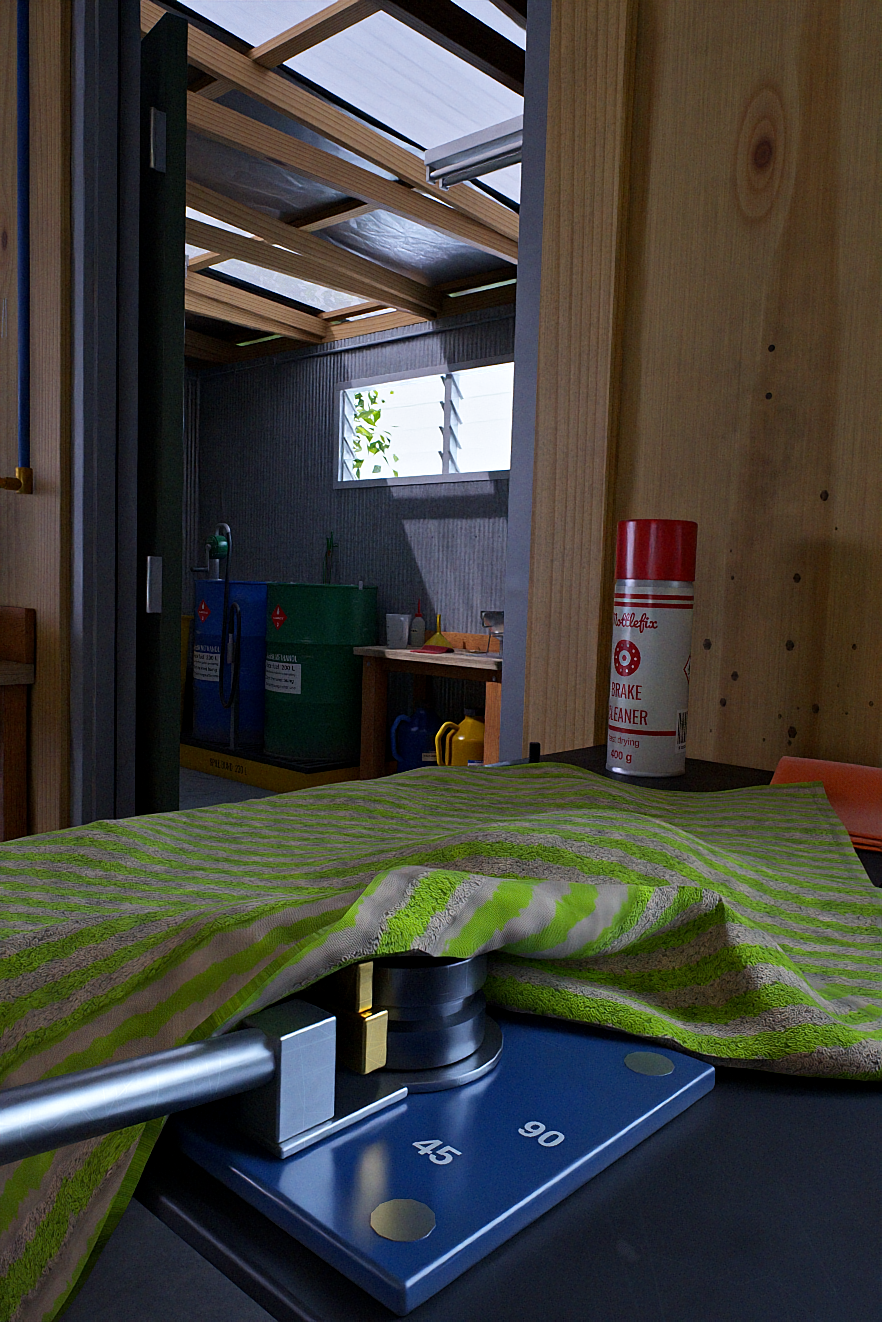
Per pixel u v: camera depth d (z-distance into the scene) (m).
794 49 0.817
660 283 0.910
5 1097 0.198
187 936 0.305
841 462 0.804
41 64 1.666
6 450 1.856
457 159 3.008
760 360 0.847
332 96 3.274
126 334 1.695
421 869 0.292
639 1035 0.311
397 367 5.212
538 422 0.987
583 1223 0.235
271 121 3.419
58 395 1.669
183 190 1.746
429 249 4.471
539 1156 0.248
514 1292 0.212
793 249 0.824
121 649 1.736
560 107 0.955
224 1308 1.447
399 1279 0.203
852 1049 0.302
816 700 0.825
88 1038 0.288
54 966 0.319
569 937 0.302
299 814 0.615
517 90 2.666
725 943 0.337
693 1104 0.291
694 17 0.877
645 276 0.920
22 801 1.817
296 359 5.742
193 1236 0.231
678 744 0.799
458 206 3.731
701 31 0.873
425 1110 0.268
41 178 1.681
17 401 1.817
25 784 1.818
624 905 0.319
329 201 4.067
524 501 1.025
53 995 0.310
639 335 0.927
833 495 0.809
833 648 0.814
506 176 3.780
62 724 1.714
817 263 0.811
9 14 1.780
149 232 1.786
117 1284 1.489
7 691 1.780
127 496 1.721
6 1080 0.292
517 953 0.297
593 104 0.929
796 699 0.837
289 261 4.317
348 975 0.266
